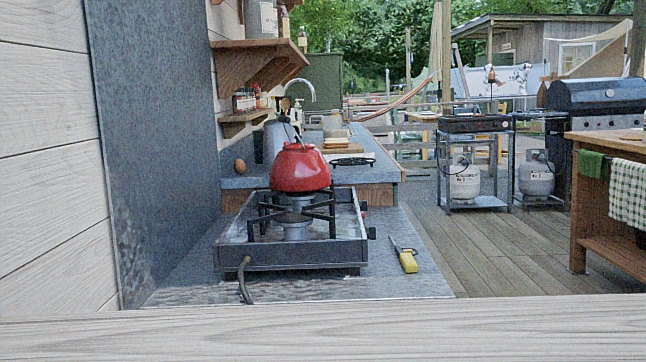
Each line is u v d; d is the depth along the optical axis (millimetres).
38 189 715
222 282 1131
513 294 2953
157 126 1172
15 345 414
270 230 1391
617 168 2529
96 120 896
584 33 14245
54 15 778
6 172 648
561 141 4700
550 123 4912
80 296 818
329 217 1155
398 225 1543
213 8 1849
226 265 1115
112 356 387
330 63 4362
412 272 1146
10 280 649
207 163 1619
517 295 2938
